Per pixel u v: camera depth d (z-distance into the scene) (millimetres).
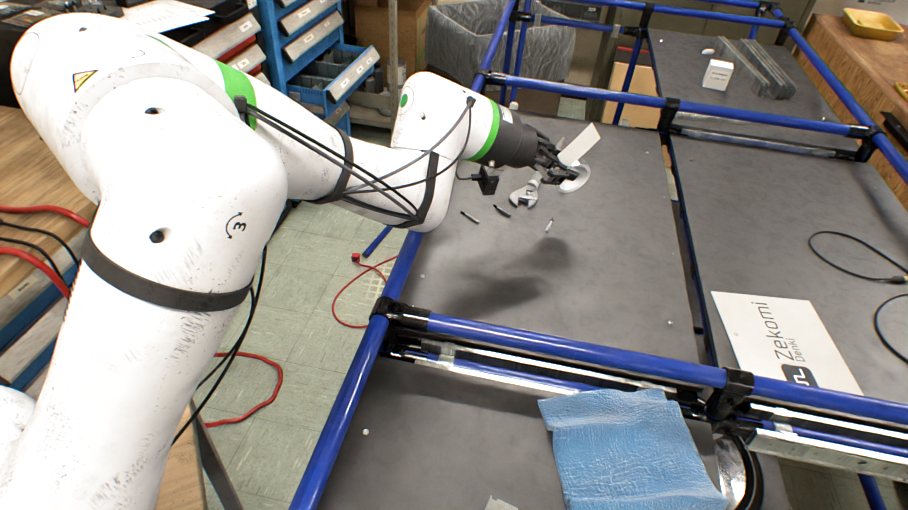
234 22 1765
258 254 370
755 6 2162
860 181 1309
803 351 882
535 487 682
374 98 2861
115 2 1618
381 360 813
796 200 1226
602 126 1431
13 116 1453
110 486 382
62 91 358
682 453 726
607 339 875
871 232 1152
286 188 363
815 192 1257
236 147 323
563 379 845
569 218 1115
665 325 907
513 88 2453
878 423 791
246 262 360
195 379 391
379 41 3127
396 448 709
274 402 1761
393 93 2801
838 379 844
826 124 1358
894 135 1907
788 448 784
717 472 715
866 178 1322
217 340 385
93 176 355
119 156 324
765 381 734
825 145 1438
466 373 815
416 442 717
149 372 354
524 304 921
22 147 1346
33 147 1350
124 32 402
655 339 882
